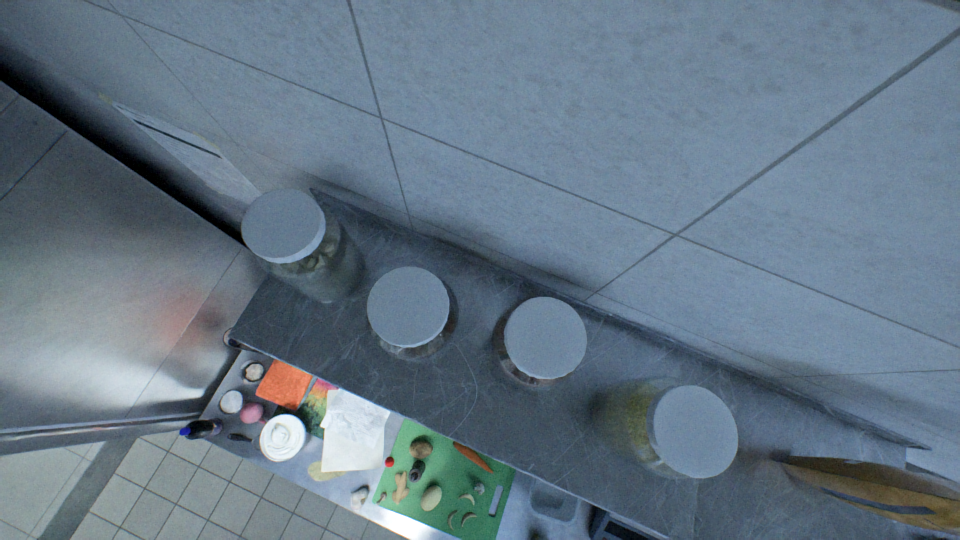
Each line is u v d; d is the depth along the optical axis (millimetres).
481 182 378
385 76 294
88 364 867
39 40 508
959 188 194
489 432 530
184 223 958
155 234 895
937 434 483
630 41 194
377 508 1248
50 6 410
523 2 198
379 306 401
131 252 857
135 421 1078
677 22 177
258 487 1983
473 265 605
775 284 333
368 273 592
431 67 266
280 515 1950
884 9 145
